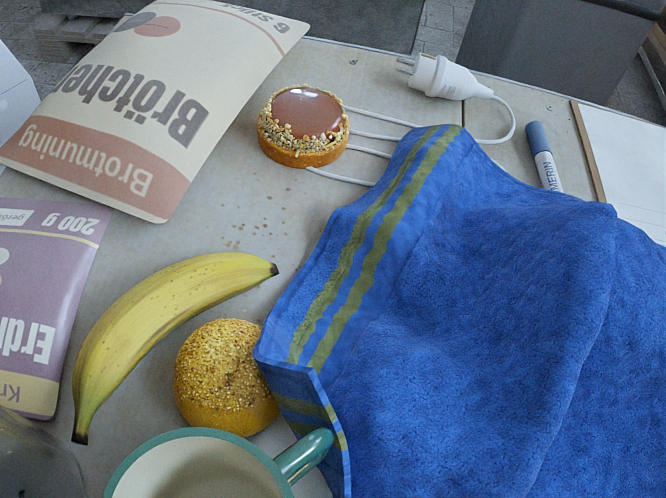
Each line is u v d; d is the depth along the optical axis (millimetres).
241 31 437
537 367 254
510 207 361
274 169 408
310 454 210
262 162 412
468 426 264
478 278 333
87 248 336
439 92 465
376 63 506
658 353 250
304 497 273
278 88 467
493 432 256
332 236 359
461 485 247
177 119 372
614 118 501
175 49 399
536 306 271
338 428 242
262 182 399
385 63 508
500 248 328
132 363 279
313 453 211
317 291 345
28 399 275
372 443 263
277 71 482
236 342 285
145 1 1383
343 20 1269
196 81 389
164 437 194
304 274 351
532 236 306
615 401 266
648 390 260
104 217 357
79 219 349
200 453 225
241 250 362
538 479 268
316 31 1312
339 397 289
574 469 270
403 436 260
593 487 269
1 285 299
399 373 282
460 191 393
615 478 270
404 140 425
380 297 340
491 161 425
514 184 418
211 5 464
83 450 271
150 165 358
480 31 1303
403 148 413
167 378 304
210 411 268
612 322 247
